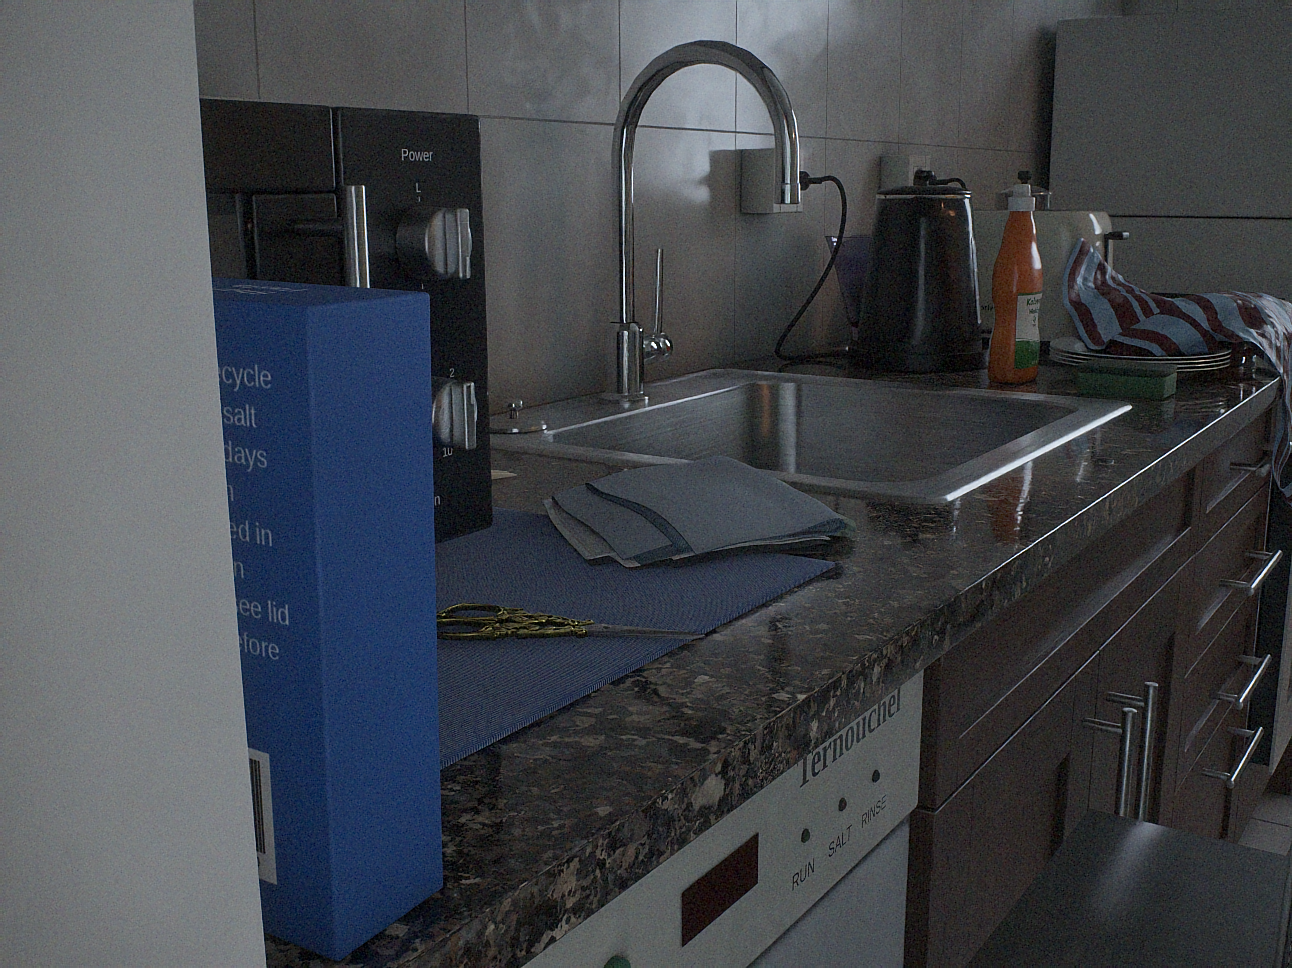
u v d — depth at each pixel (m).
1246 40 2.357
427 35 1.206
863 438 1.512
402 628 0.390
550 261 1.393
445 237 0.716
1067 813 1.144
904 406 1.480
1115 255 2.556
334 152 0.678
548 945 0.446
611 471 1.064
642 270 1.534
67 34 0.143
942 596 0.733
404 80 1.190
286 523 0.359
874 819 0.784
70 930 0.157
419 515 0.391
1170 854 0.828
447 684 0.600
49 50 0.142
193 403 0.163
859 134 1.957
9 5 0.138
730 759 0.538
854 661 0.633
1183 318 1.510
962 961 0.951
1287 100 2.338
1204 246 2.463
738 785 0.546
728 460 0.935
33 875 0.152
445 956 0.402
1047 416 1.391
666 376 1.602
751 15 1.668
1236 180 2.410
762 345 1.788
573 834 0.464
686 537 0.797
